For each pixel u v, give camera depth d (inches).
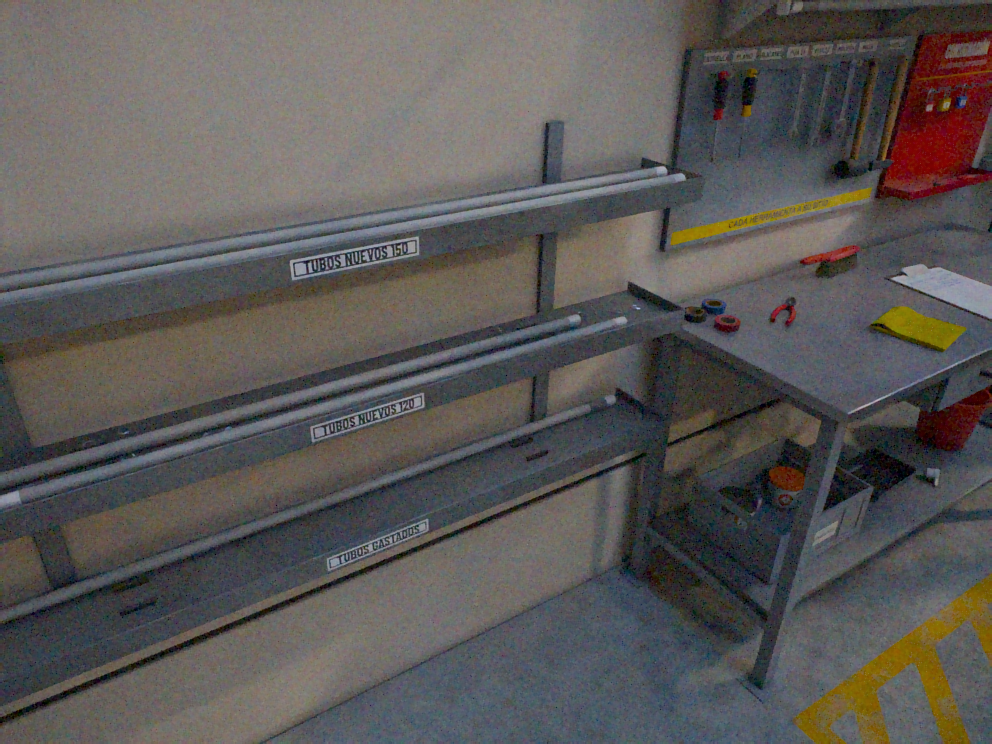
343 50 49.21
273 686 70.25
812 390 62.93
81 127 43.01
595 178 59.99
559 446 70.37
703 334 71.90
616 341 64.02
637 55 62.46
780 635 74.85
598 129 63.50
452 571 77.35
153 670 61.92
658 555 96.29
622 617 87.20
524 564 83.59
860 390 63.05
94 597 53.21
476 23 53.49
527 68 57.29
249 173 49.24
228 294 43.62
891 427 106.02
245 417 51.39
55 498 43.11
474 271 62.67
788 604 72.61
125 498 45.48
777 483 87.64
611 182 60.57
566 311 68.44
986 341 71.53
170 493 55.93
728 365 70.89
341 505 62.42
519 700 77.32
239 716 69.49
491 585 81.92
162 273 41.98
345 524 60.37
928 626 86.73
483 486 64.93
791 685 79.42
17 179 42.38
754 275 84.31
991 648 84.10
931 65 84.66
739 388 92.44
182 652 62.86
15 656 48.70
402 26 50.67
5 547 50.86
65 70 41.46
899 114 85.92
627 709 76.59
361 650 74.84
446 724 74.79
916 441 103.04
